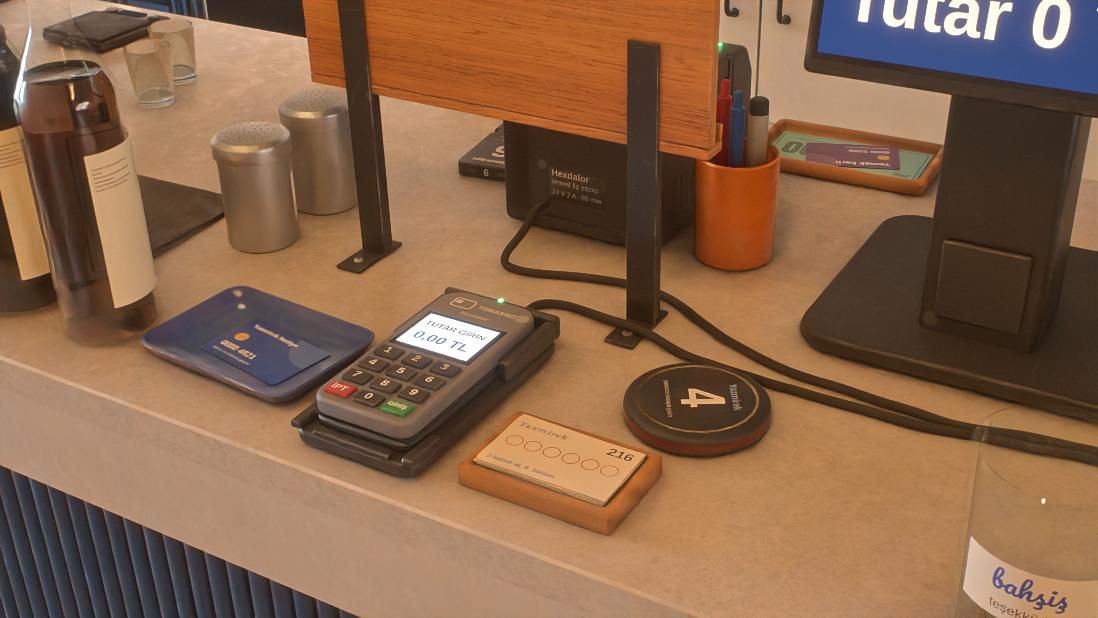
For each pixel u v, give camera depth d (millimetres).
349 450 861
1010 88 824
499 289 1070
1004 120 884
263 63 1565
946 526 799
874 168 1241
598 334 1005
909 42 848
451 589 840
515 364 924
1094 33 792
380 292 1070
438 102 1026
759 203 1057
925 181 1201
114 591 1146
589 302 1048
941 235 934
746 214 1059
